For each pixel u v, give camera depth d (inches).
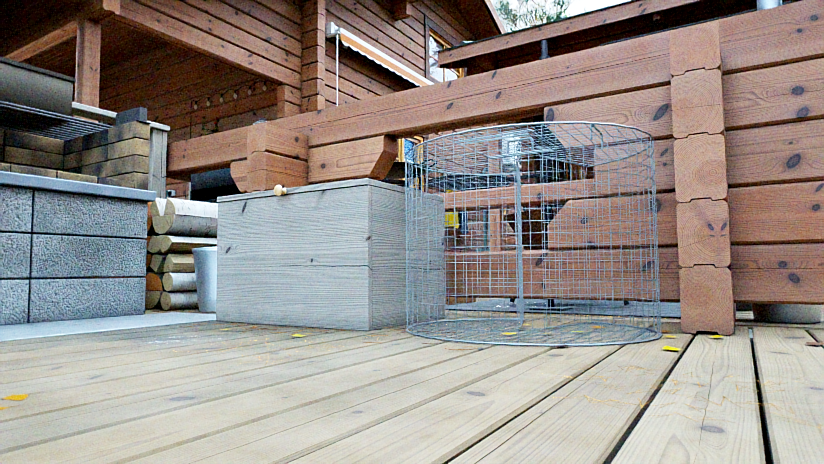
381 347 44.23
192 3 166.52
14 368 35.89
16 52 160.73
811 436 19.79
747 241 57.84
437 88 79.95
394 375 32.40
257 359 38.67
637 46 64.96
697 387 28.28
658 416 22.77
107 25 196.56
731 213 58.73
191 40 165.62
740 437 19.83
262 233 65.88
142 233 80.98
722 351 40.54
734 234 58.48
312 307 60.81
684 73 53.23
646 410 24.25
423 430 21.03
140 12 151.65
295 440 19.94
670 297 61.54
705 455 17.95
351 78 234.52
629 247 64.51
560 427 21.25
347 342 47.59
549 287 69.20
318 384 29.94
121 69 277.62
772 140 57.07
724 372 32.31
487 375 32.48
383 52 257.08
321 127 92.12
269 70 193.06
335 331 56.61
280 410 24.39
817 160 54.90
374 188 58.48
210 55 173.80
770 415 22.71
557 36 175.73
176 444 19.83
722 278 50.41
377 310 57.96
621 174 65.16
